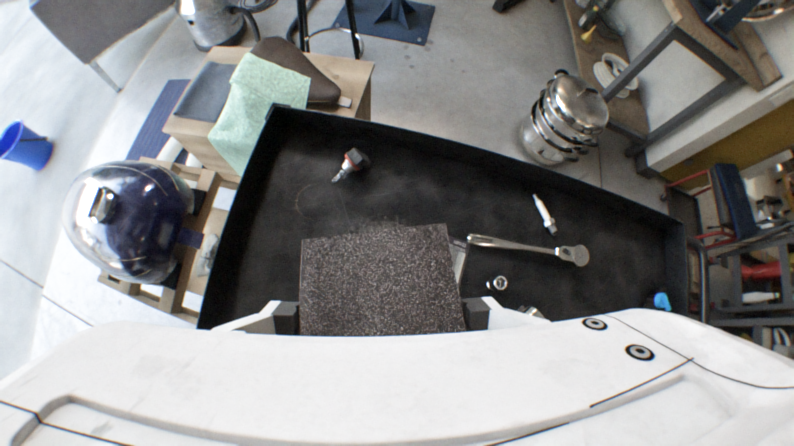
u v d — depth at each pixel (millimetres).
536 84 1524
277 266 368
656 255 436
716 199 1013
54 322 896
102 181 378
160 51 1352
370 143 425
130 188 381
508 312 107
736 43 669
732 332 1063
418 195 412
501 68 1522
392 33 1498
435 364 61
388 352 66
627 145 1506
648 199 1424
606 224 437
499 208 421
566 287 402
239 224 360
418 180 418
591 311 396
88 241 356
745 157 993
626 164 1464
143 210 386
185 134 759
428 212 407
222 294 344
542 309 390
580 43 1426
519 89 1494
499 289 362
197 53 1363
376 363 61
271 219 382
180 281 524
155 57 1337
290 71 707
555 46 1658
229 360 57
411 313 112
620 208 431
